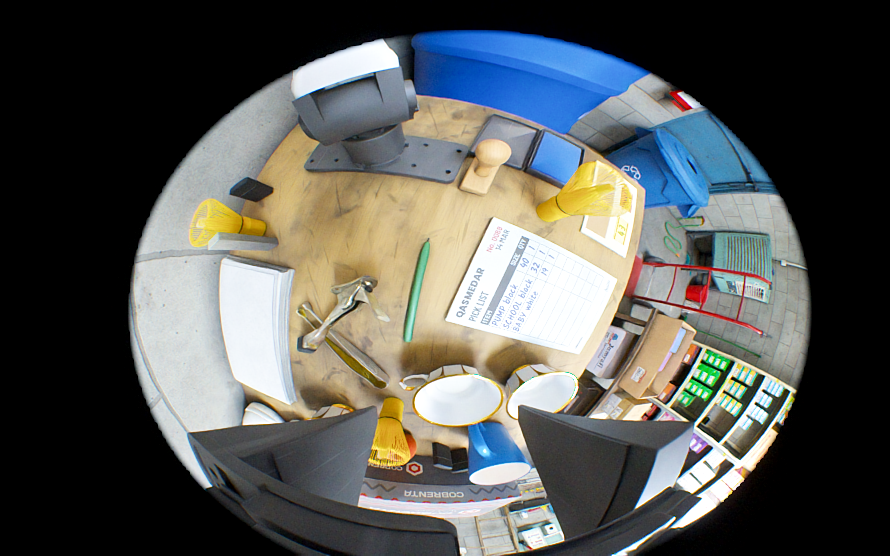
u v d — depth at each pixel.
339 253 0.187
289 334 0.200
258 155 0.085
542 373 0.208
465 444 0.310
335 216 0.172
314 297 0.195
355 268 0.195
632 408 0.820
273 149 0.101
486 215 0.201
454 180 0.181
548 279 0.229
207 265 0.107
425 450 0.301
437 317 0.227
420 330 0.229
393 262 0.201
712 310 1.229
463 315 0.225
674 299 1.470
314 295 0.194
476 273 0.213
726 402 0.591
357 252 0.190
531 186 0.196
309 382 0.224
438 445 0.287
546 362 0.274
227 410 0.143
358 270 0.197
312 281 0.189
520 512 1.095
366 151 0.116
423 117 0.141
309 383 0.224
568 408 1.308
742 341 0.736
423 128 0.149
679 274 1.393
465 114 0.146
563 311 0.246
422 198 0.184
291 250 0.172
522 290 0.228
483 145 0.114
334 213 0.171
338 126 0.056
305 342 0.176
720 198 0.463
